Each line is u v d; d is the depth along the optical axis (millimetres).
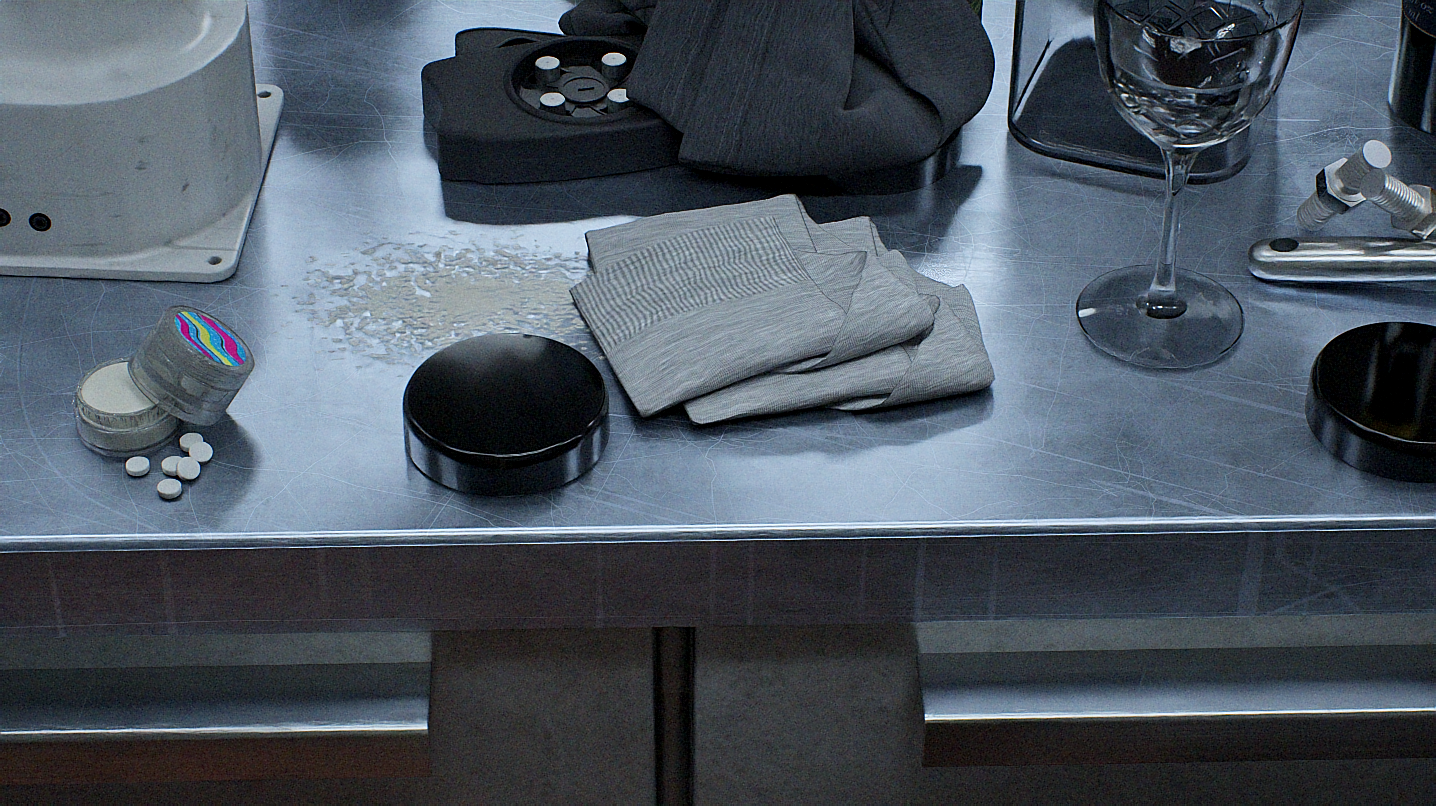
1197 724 1101
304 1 1337
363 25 1323
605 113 1240
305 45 1310
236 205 1206
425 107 1262
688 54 1236
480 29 1296
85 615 1085
